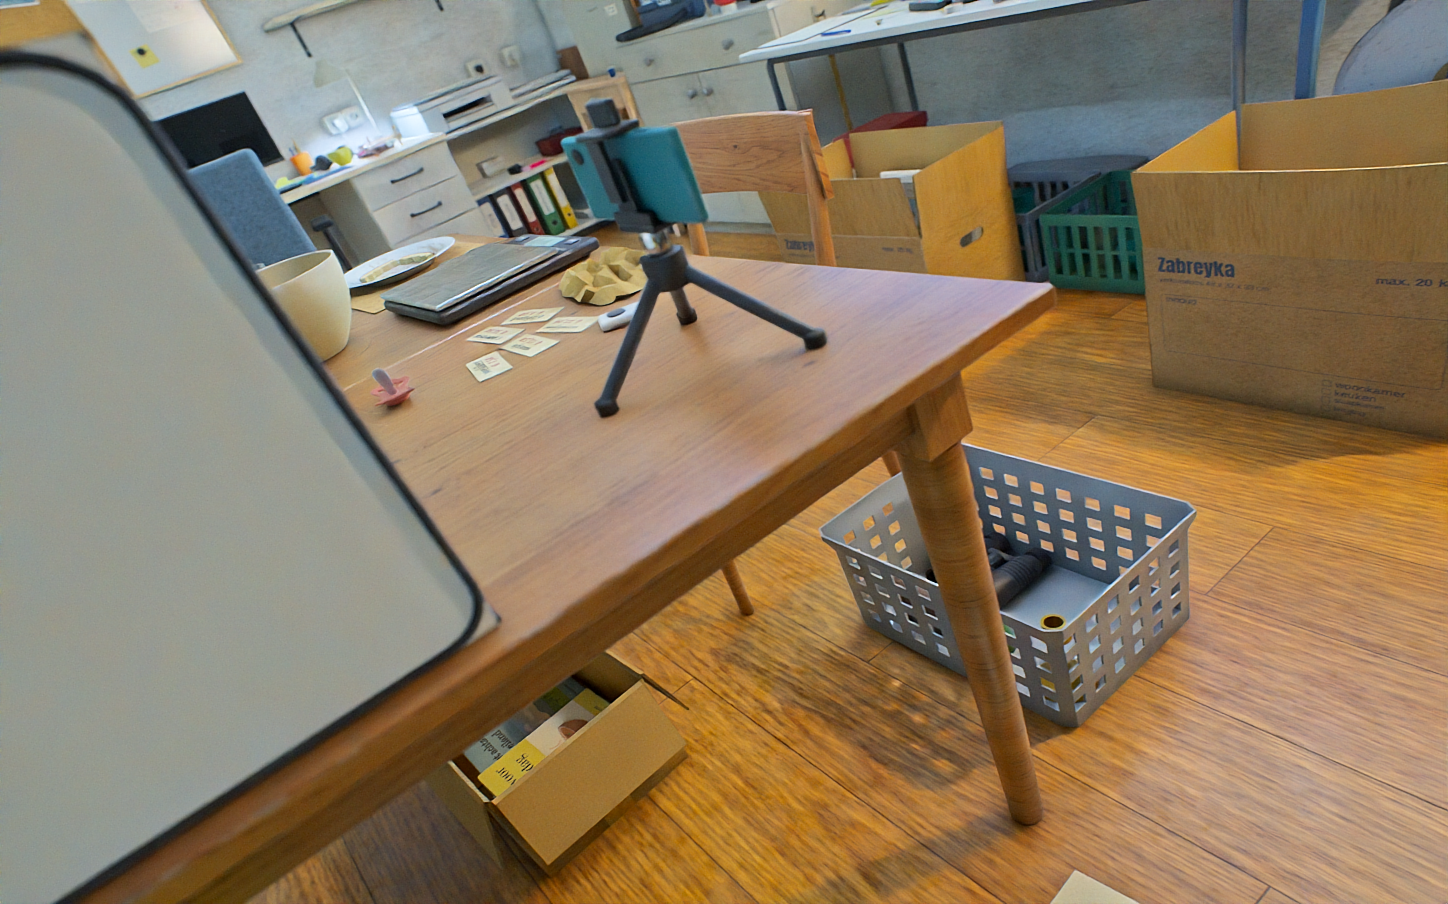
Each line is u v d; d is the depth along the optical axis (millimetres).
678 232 3794
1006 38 2582
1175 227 1502
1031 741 1153
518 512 610
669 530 530
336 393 411
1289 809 976
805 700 1330
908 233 1989
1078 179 2341
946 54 2768
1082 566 1359
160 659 405
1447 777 964
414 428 810
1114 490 1224
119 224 348
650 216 648
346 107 3967
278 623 431
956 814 1097
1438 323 1291
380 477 438
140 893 408
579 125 4349
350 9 3857
